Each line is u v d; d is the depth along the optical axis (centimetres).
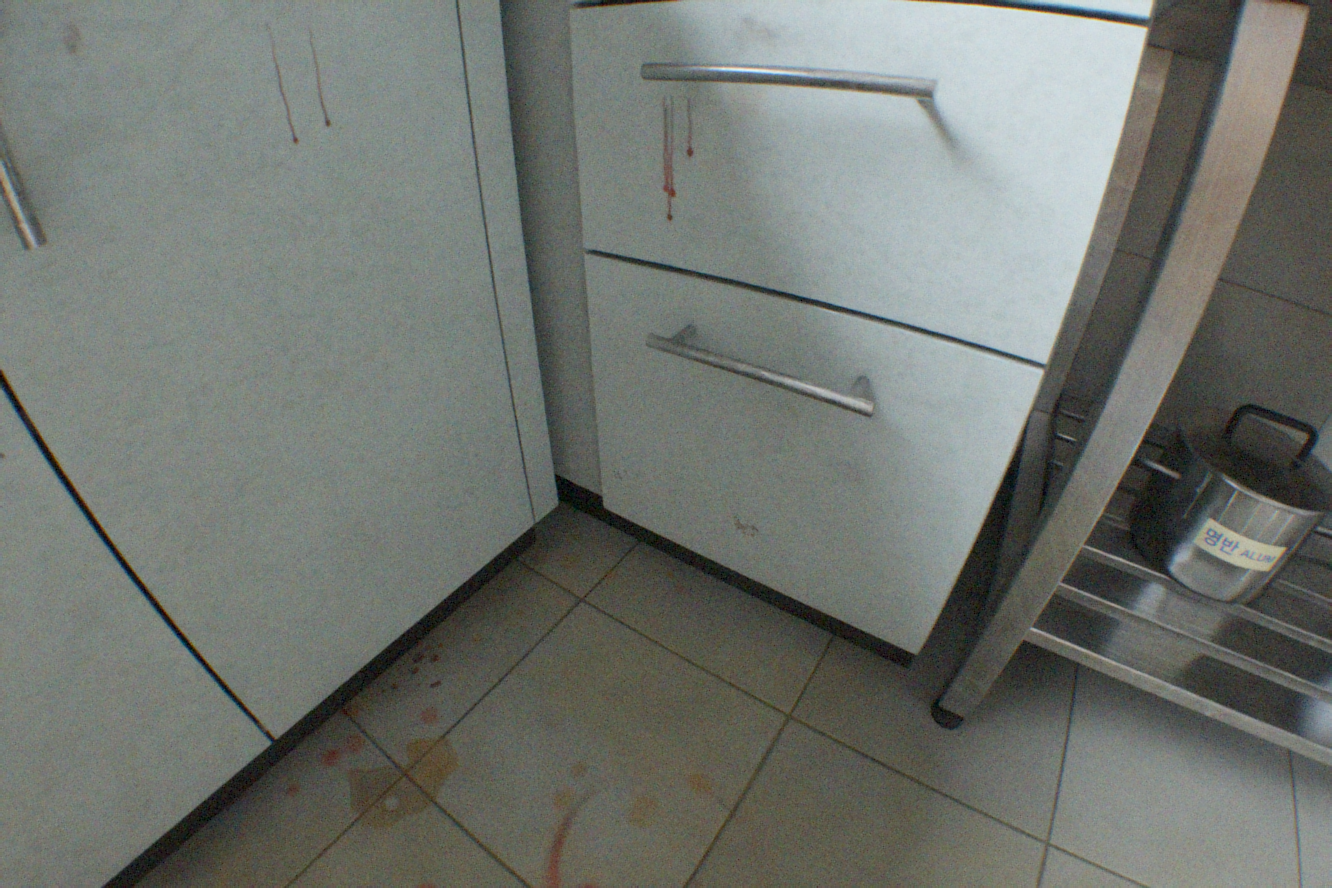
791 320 45.6
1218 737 53.2
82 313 26.8
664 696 63.9
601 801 54.1
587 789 55.1
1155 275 29.5
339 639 51.3
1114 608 51.1
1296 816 43.9
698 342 52.2
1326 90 45.8
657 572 79.2
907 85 28.6
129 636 34.1
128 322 29.2
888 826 50.8
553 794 54.6
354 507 48.5
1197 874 42.0
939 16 28.9
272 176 33.6
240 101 30.0
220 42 27.6
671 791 54.9
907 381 42.3
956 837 49.2
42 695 29.3
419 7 36.9
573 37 43.2
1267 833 43.3
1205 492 47.6
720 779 55.8
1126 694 59.6
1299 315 60.2
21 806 28.6
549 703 63.1
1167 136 61.5
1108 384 34.7
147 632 35.2
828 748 58.1
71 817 32.0
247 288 34.9
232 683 42.4
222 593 39.8
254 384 37.6
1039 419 81.8
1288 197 55.2
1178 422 52.4
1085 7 24.3
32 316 24.6
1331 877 37.7
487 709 62.4
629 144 45.7
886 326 41.2
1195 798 48.1
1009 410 38.5
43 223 23.6
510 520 67.7
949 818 50.8
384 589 54.4
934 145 33.0
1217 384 71.4
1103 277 69.4
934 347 39.7
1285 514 41.8
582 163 49.4
